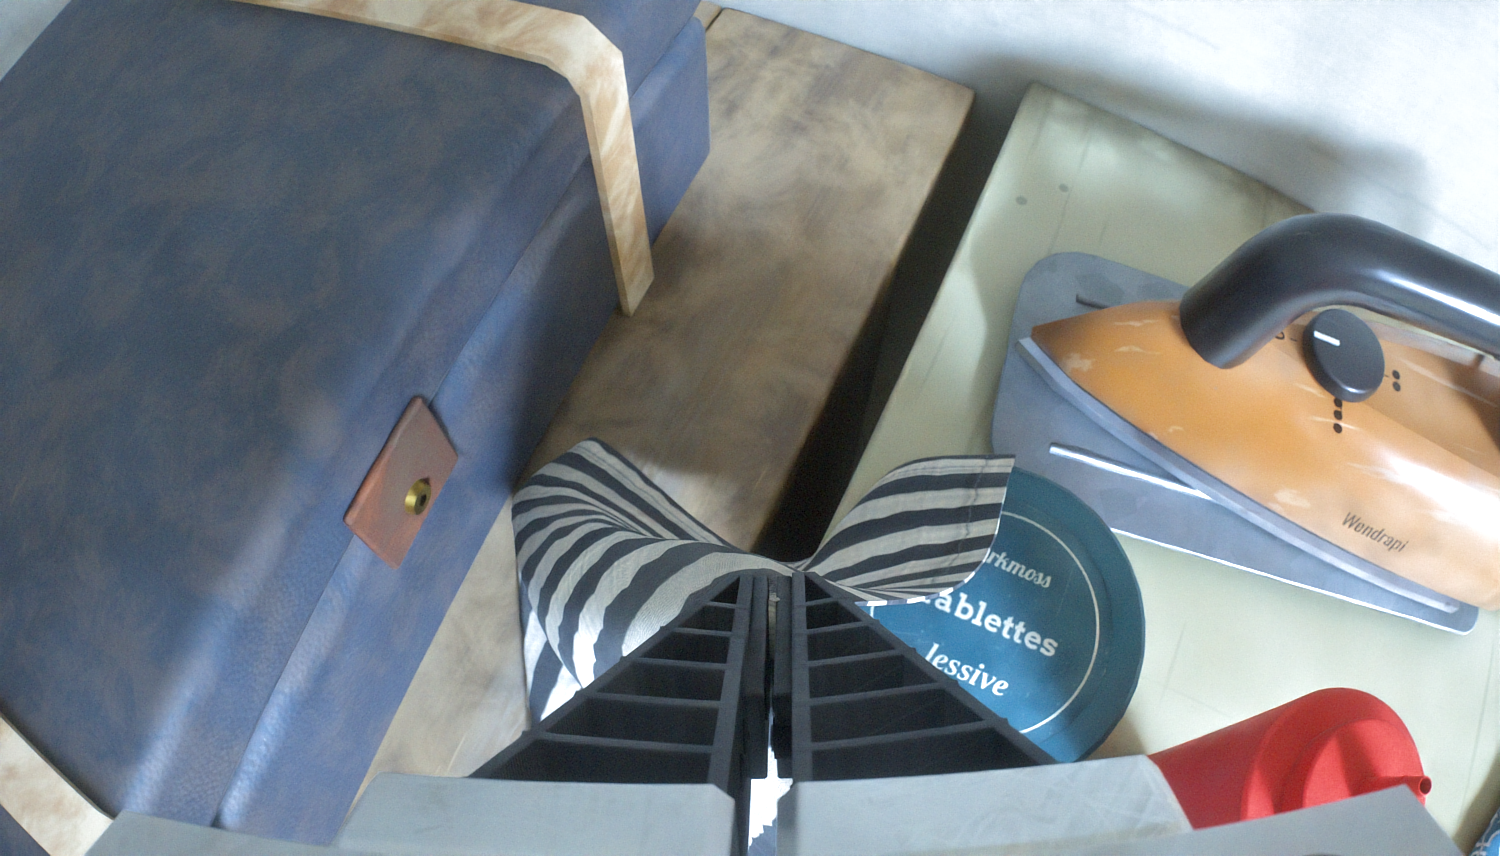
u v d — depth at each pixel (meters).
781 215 0.452
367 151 0.280
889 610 0.278
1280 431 0.319
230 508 0.231
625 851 0.060
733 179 0.461
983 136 0.524
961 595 0.280
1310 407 0.310
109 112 0.296
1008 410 0.376
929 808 0.063
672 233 0.447
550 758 0.083
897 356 0.769
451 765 0.348
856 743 0.080
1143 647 0.273
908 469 0.299
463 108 0.286
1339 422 0.307
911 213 0.453
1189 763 0.217
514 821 0.063
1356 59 0.351
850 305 0.431
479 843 0.061
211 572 0.224
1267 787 0.176
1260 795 0.175
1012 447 0.370
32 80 0.310
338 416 0.247
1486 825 0.306
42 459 0.236
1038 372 0.378
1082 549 0.285
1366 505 0.313
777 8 0.507
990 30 0.455
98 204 0.276
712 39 0.503
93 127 0.293
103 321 0.256
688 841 0.061
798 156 0.467
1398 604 0.340
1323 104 0.383
